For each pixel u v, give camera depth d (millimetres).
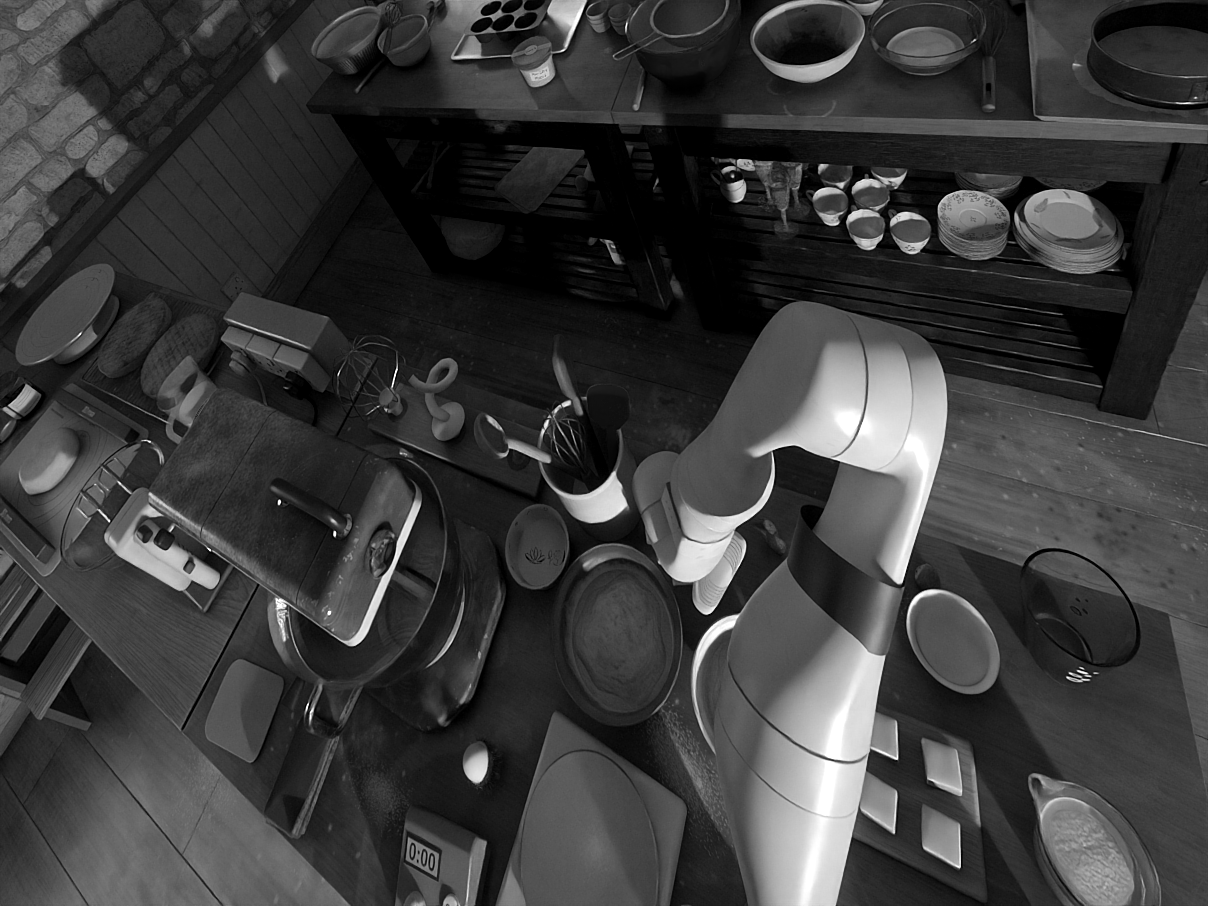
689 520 586
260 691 959
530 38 1820
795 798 390
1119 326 1408
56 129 2187
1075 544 1423
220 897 1551
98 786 1828
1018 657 698
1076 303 1401
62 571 1250
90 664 2094
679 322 2161
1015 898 593
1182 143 1091
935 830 612
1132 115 1078
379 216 3169
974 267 1474
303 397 1225
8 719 2000
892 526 409
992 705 681
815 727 392
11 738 2014
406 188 2493
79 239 2190
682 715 767
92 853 1717
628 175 1853
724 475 519
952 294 1798
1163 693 644
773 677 409
